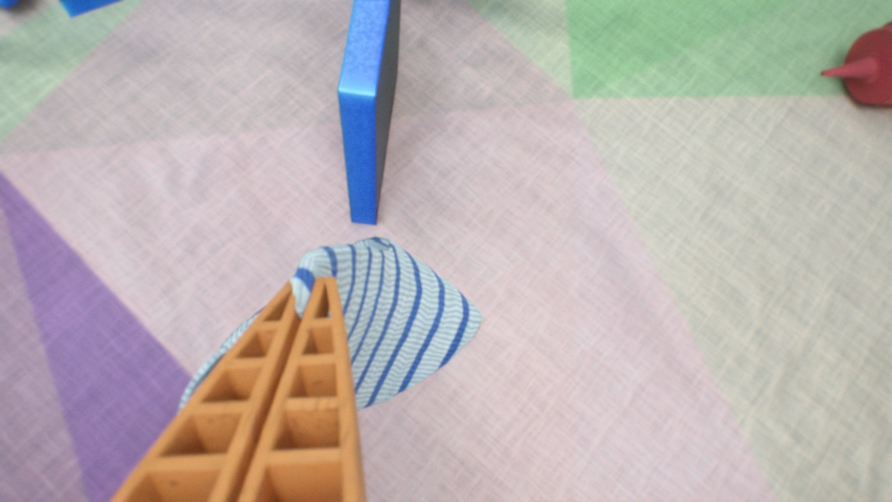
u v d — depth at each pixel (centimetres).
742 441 30.7
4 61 33.2
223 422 10.8
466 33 37.5
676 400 31.0
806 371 32.4
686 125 37.0
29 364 28.1
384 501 27.8
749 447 30.6
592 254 33.3
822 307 33.8
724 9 40.7
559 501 28.7
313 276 14.4
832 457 31.0
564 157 35.3
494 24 38.0
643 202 34.8
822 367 32.6
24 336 28.5
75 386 28.0
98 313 29.2
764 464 30.4
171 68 34.3
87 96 33.1
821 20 41.3
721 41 39.7
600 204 34.5
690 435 30.5
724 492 29.7
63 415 27.5
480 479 28.6
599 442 29.9
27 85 32.9
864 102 37.7
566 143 35.6
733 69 39.0
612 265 33.2
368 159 25.6
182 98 33.7
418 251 32.2
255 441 10.4
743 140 37.1
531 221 33.6
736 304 33.3
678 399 31.1
